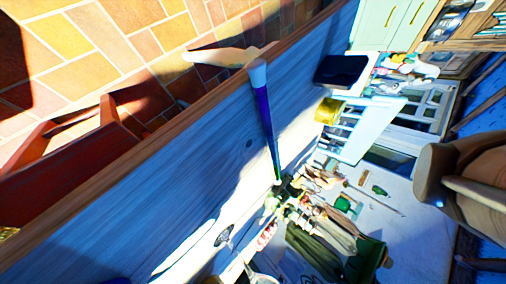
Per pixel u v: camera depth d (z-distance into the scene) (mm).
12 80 418
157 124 770
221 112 130
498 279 1326
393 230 1948
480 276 1460
